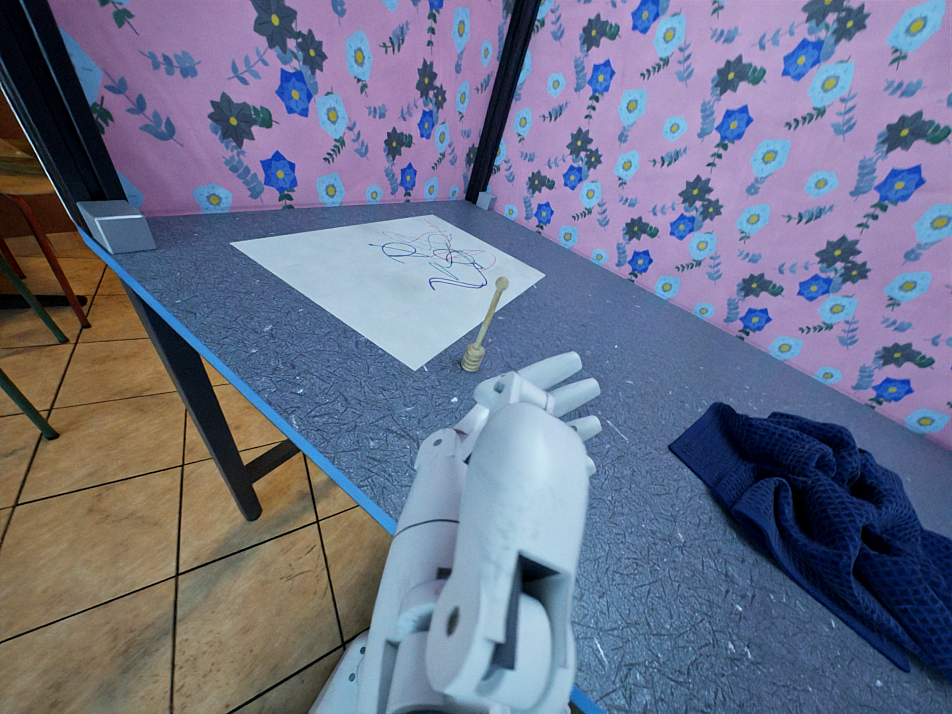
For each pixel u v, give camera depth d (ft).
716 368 1.753
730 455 1.164
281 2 1.135
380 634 0.210
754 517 0.868
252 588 2.379
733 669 0.635
